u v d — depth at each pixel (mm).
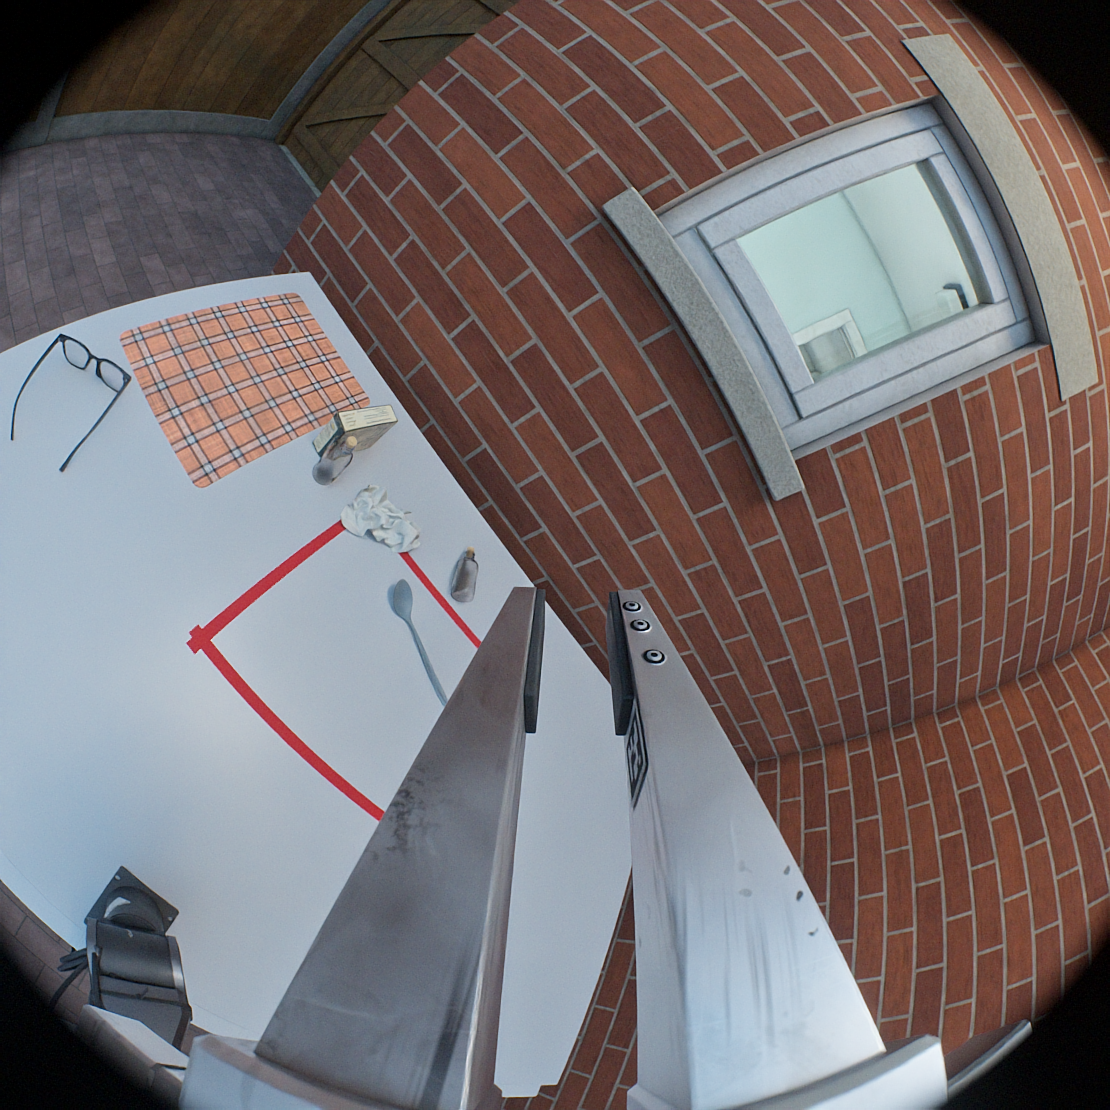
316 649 483
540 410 790
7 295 361
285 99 1244
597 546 916
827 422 656
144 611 316
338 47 1053
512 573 859
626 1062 491
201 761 311
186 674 336
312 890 335
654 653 72
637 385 706
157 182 863
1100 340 246
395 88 1309
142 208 820
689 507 798
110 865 171
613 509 855
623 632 81
